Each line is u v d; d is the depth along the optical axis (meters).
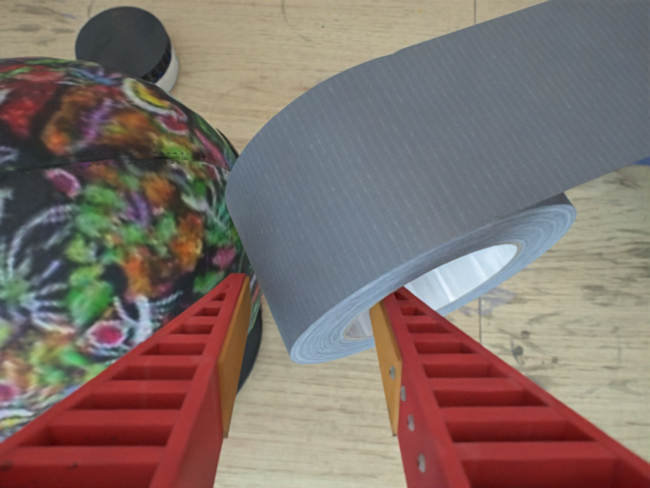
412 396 0.091
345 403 0.390
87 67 0.199
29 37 0.488
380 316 0.124
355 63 0.477
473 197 0.107
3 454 0.073
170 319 0.179
